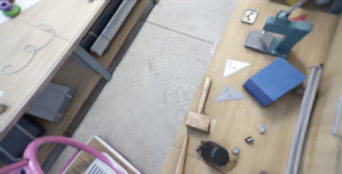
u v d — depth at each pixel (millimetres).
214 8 2289
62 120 1741
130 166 1538
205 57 2049
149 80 2025
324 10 1276
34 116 1791
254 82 882
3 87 1254
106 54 1966
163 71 2046
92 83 1852
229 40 1121
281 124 912
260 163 860
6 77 1282
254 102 964
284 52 1033
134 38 2266
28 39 1389
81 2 1475
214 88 1018
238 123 934
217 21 2212
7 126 1158
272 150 875
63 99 1722
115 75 2100
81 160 1604
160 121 1839
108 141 1827
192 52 2093
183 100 1892
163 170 894
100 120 1919
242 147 892
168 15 2337
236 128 927
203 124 895
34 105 1728
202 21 2238
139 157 1736
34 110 1709
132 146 1781
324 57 1013
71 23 1405
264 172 833
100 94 2032
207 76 1049
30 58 1322
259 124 922
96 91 2052
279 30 914
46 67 1278
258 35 1076
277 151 871
